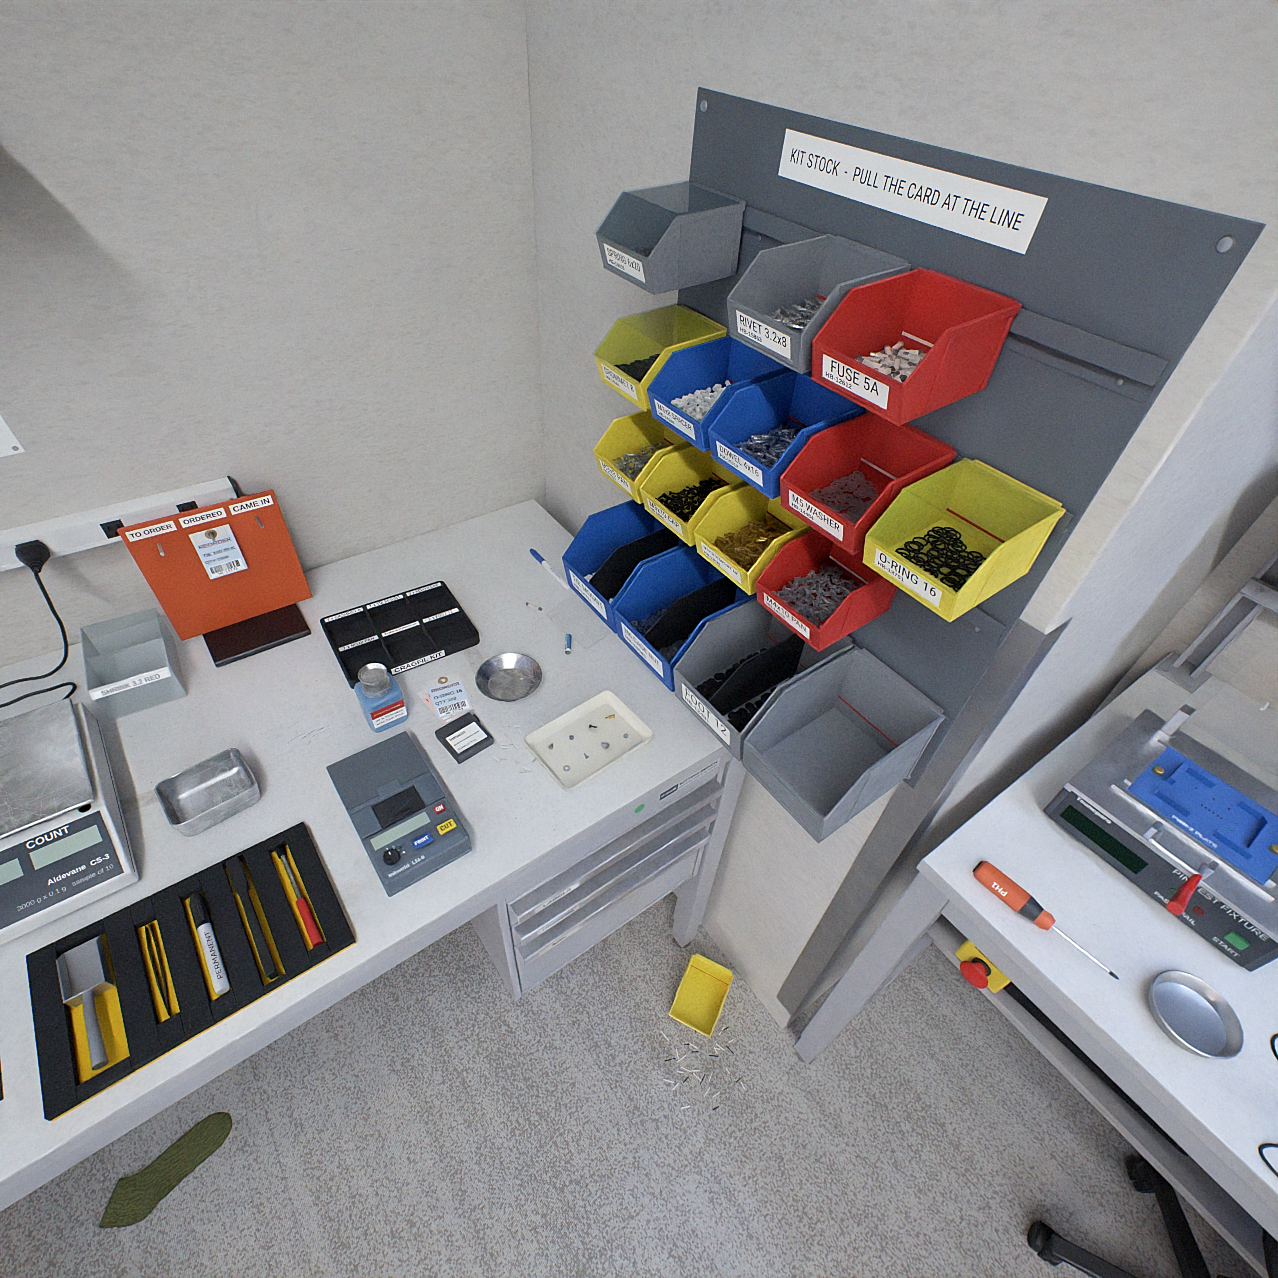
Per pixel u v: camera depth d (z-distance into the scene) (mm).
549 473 1493
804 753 936
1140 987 859
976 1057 1613
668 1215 1374
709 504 889
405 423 1251
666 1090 1523
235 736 1031
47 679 1084
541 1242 1334
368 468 1261
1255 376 576
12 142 783
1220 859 892
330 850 913
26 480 973
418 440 1286
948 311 644
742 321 684
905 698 872
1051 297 584
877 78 635
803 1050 1545
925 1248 1368
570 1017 1613
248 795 929
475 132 1042
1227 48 456
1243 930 857
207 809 941
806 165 720
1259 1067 805
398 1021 1584
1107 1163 1488
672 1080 1537
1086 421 599
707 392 892
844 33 644
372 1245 1317
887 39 617
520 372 1328
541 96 1031
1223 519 931
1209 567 1149
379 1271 1293
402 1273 1292
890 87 629
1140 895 947
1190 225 498
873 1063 1589
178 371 1000
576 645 1214
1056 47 524
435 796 935
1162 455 567
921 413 606
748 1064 1569
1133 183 518
